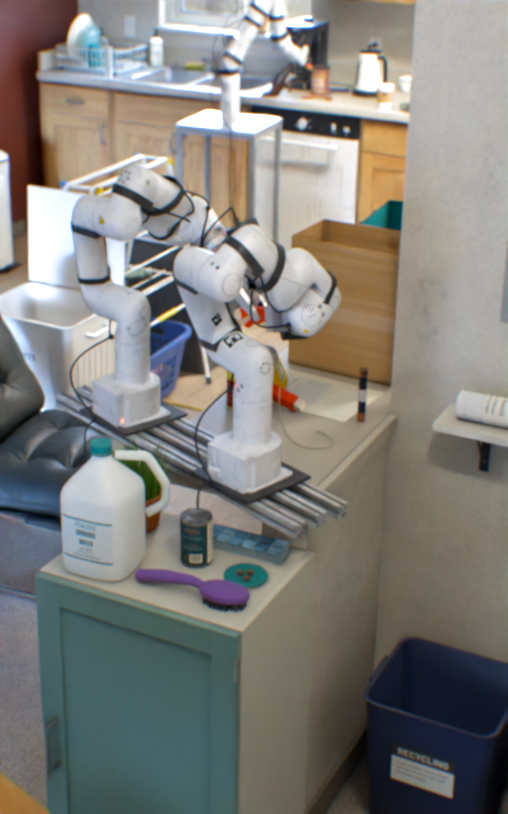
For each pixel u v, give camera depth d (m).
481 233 2.858
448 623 3.242
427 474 3.125
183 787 2.642
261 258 2.513
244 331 6.263
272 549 2.672
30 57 7.432
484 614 3.185
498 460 3.026
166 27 7.495
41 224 5.029
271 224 6.960
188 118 6.399
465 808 2.993
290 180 6.820
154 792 2.686
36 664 3.767
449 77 2.772
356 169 6.640
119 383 2.952
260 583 2.590
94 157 7.323
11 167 7.468
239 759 2.563
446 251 2.909
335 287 2.643
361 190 6.649
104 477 2.548
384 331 3.223
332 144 6.643
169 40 7.548
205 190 6.721
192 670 2.522
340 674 3.157
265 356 2.603
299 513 2.631
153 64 7.509
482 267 2.883
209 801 2.622
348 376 3.319
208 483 2.664
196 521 2.624
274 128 6.378
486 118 2.766
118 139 7.209
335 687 3.141
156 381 2.978
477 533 3.117
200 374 5.759
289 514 2.588
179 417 2.992
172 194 2.863
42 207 5.004
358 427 3.042
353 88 6.987
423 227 2.915
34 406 4.436
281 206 6.896
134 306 2.875
